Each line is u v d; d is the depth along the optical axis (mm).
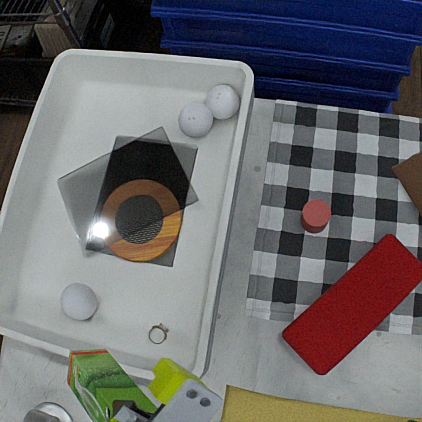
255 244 551
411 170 576
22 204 494
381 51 1002
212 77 558
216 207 525
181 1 939
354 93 1162
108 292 485
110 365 345
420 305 518
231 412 469
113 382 321
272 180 584
